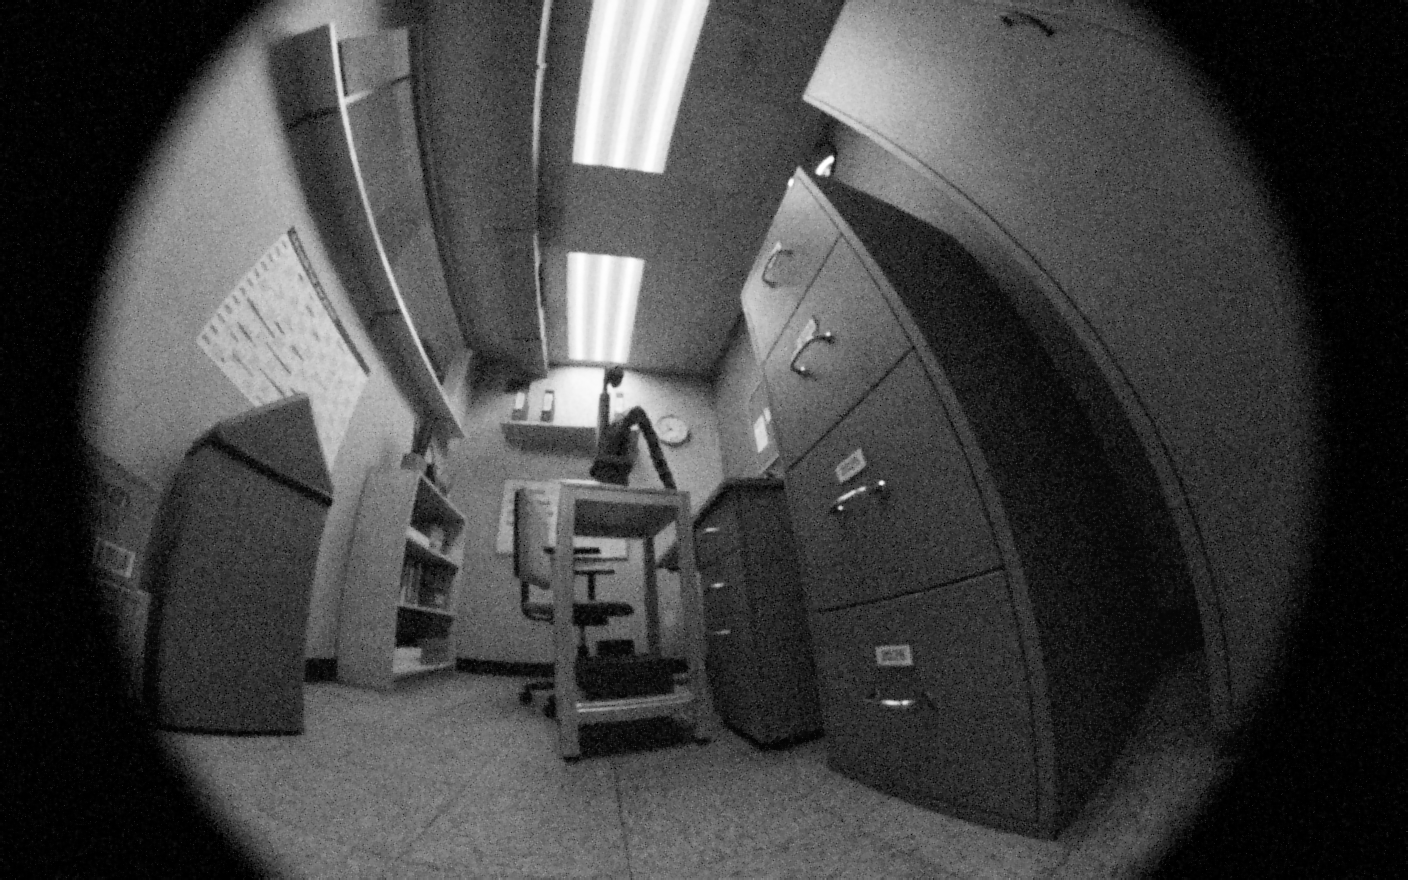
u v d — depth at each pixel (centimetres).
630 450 299.6
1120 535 39.7
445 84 106.2
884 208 77.8
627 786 51.2
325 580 95.4
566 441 281.9
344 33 37.6
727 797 45.5
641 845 31.0
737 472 280.6
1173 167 13.1
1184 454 19.0
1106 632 27.3
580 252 225.3
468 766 50.0
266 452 46.6
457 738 65.4
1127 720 20.6
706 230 222.7
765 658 76.5
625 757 67.4
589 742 77.7
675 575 257.5
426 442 170.3
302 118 44.7
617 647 193.1
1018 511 32.1
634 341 311.5
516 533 141.2
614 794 47.3
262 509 43.7
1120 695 22.6
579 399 310.7
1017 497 33.2
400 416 166.0
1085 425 54.8
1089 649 25.1
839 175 152.1
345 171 70.8
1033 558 29.3
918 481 44.3
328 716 50.2
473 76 108.0
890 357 50.3
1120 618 29.5
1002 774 21.9
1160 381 21.9
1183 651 25.7
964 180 47.0
